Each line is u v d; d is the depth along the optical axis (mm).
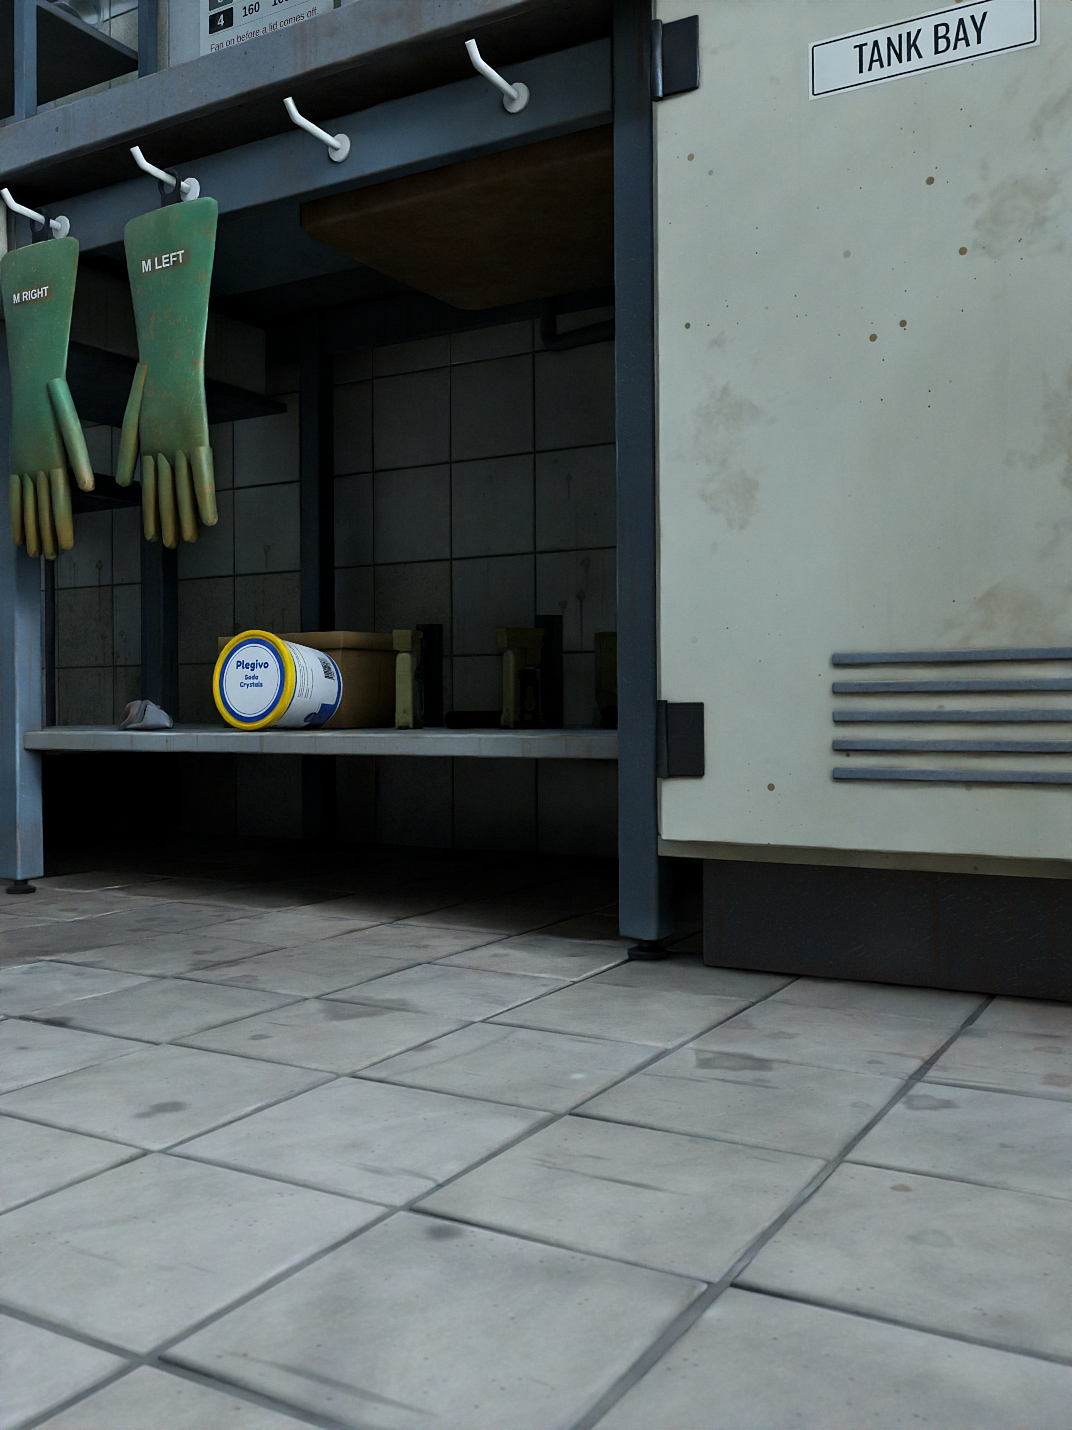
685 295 1049
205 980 1078
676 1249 539
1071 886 970
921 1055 831
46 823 2141
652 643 1138
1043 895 980
